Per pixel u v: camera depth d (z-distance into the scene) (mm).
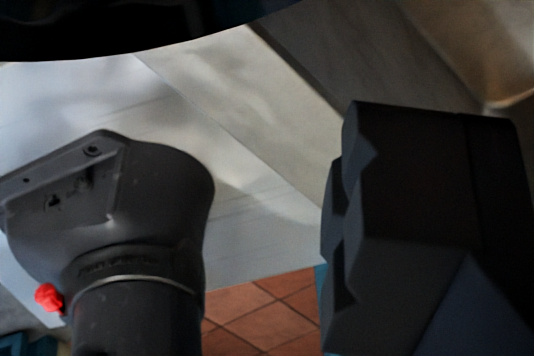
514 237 67
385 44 717
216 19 199
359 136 73
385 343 77
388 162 71
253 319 2443
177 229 767
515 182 71
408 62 753
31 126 772
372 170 70
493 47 868
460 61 881
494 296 64
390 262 68
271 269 965
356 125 74
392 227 66
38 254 782
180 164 801
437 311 71
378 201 68
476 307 66
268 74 524
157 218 760
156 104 761
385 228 66
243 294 2344
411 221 67
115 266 722
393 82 685
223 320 2440
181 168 801
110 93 748
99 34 199
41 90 740
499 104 930
